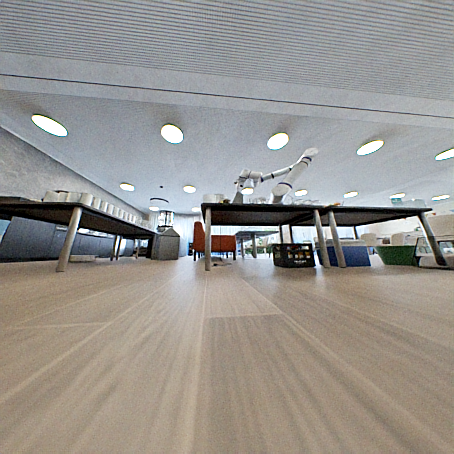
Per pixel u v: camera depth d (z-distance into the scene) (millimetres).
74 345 203
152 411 118
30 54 1579
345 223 1925
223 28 1406
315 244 1484
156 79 1815
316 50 1565
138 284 598
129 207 6320
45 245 2618
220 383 142
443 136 2756
